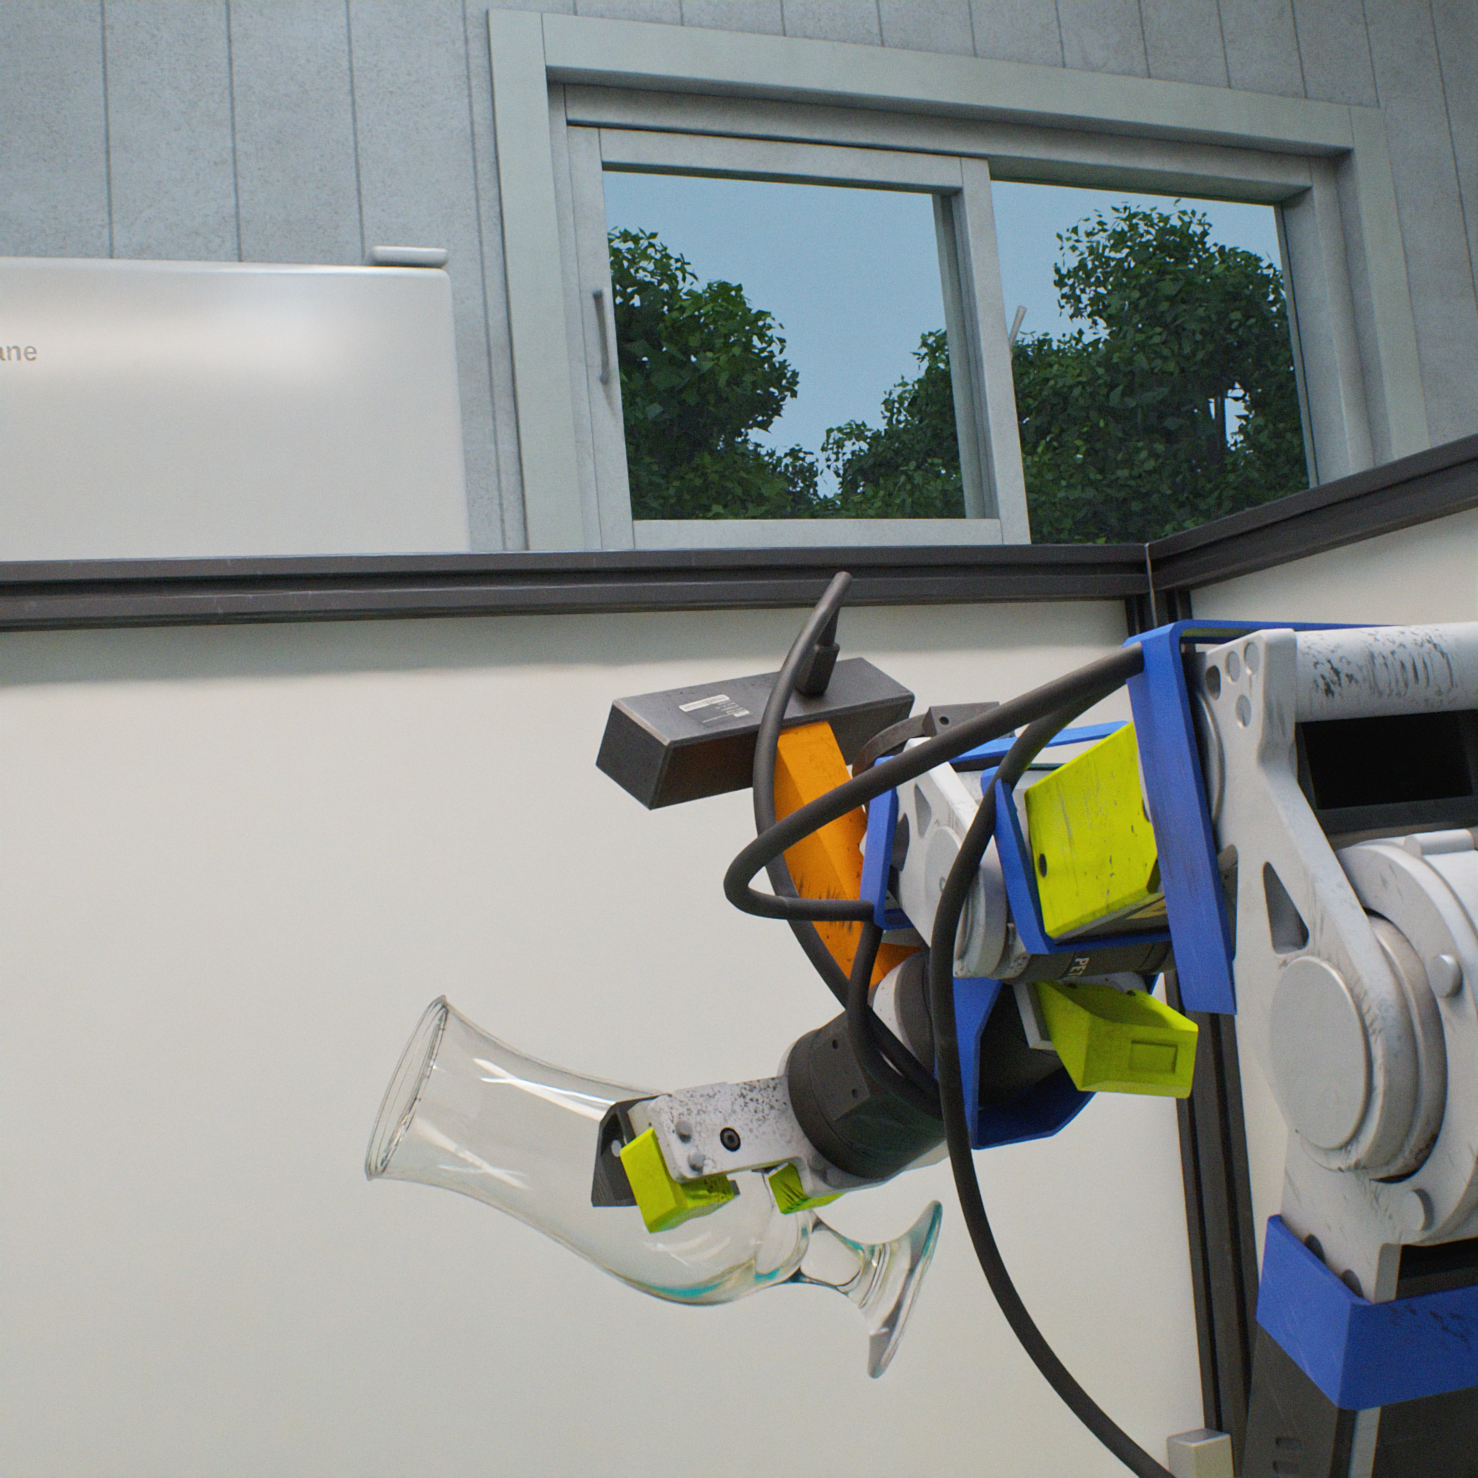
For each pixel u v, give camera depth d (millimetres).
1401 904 386
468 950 1098
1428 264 2886
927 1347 1183
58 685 1026
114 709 1036
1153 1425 1240
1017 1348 1207
